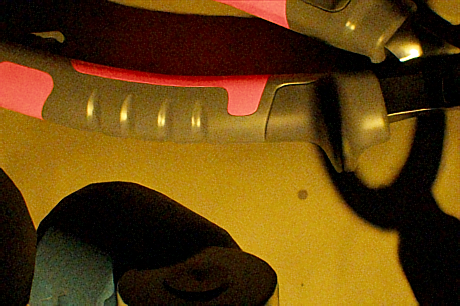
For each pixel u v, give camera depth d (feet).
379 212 1.259
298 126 1.237
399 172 1.264
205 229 0.461
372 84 1.226
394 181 1.263
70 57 1.387
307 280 1.260
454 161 1.253
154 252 0.448
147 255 0.448
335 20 1.240
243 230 1.289
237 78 1.254
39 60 1.288
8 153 1.377
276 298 0.429
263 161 1.302
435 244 1.237
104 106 1.266
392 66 1.293
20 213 0.317
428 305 1.224
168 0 1.375
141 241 0.451
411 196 1.255
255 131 1.245
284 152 1.299
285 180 1.291
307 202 1.280
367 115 1.221
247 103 1.241
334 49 1.313
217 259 0.447
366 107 1.221
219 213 1.300
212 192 1.307
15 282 0.310
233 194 1.301
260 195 1.294
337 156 1.219
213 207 1.303
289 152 1.298
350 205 1.268
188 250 0.454
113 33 1.381
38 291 0.478
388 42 1.245
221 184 1.307
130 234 0.456
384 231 1.253
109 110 1.265
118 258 0.450
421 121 1.271
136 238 0.453
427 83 1.236
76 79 1.275
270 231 1.282
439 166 1.255
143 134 1.269
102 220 0.467
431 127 1.267
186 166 1.322
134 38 1.373
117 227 0.461
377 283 1.242
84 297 0.453
